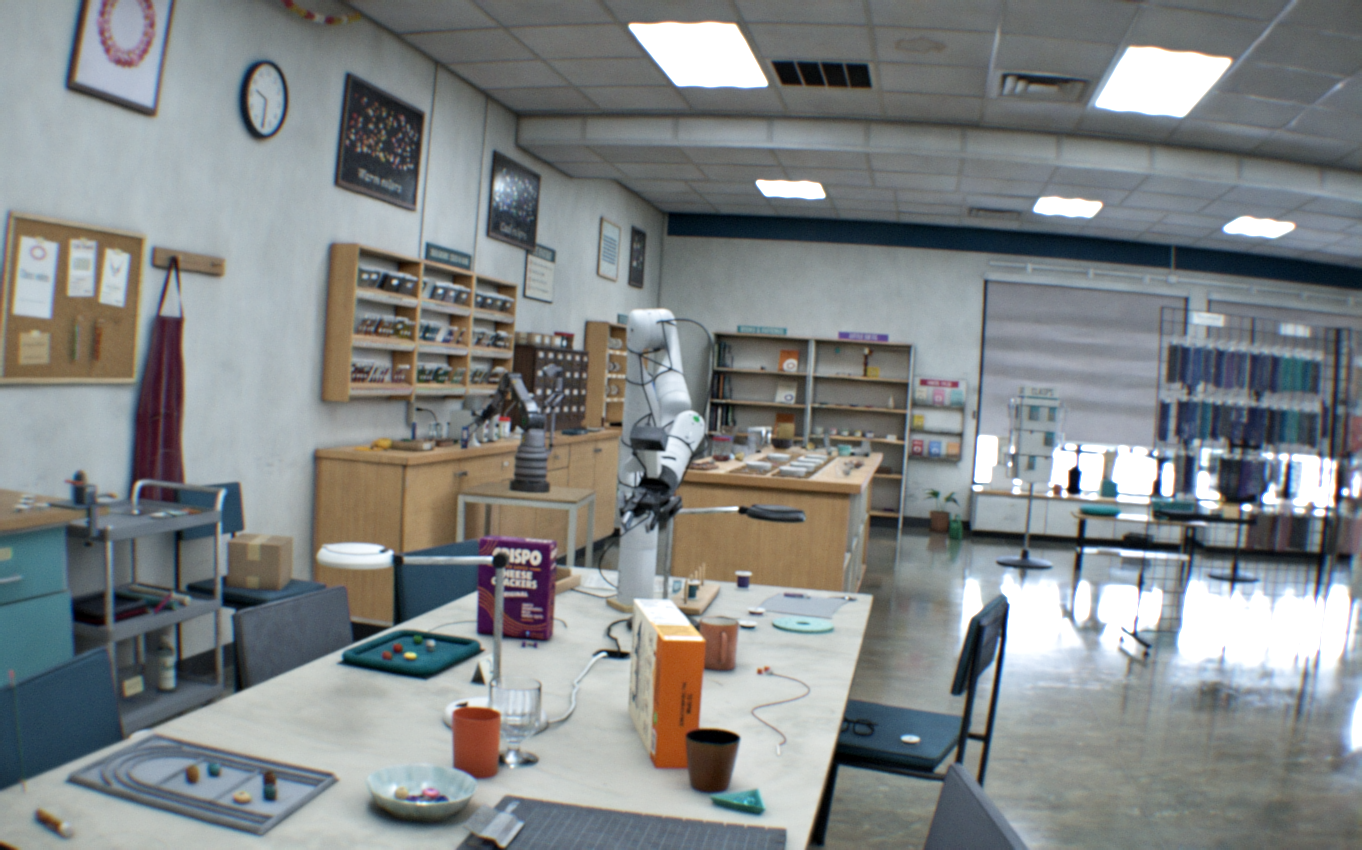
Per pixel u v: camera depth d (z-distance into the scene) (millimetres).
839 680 2256
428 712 1862
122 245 3662
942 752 2652
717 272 11683
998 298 11117
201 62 3986
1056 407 8865
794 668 2342
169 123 3851
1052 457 8888
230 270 4395
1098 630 6426
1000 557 9408
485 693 2009
